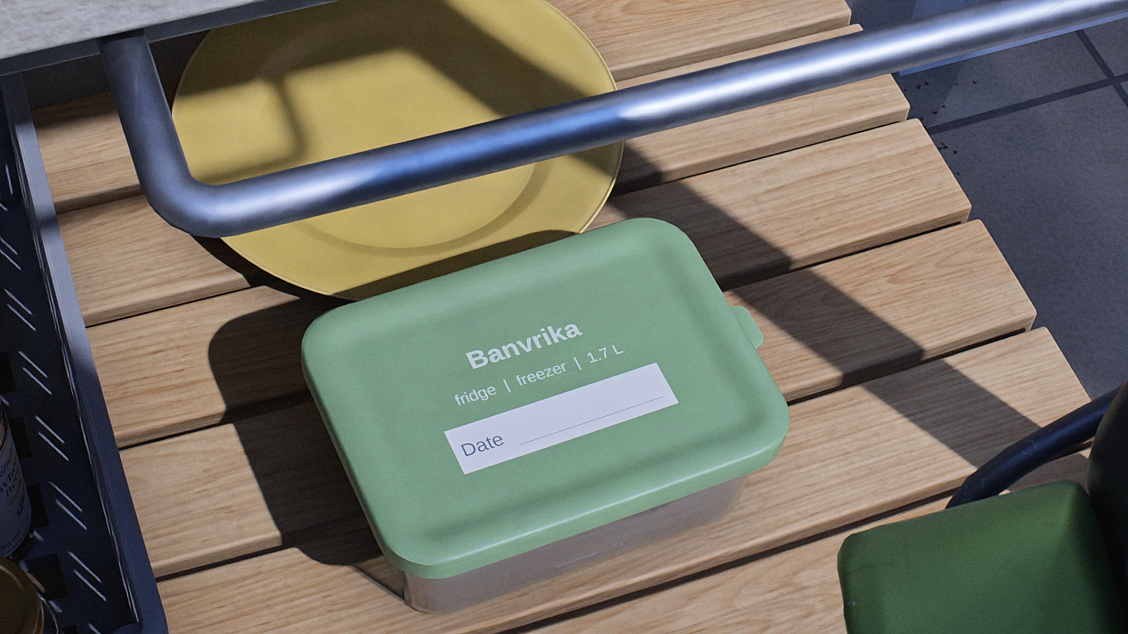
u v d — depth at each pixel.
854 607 0.333
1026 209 1.535
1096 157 1.574
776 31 1.333
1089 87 1.623
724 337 1.067
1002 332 1.195
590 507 0.993
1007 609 0.331
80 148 1.222
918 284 1.203
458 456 1.009
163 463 1.083
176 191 0.475
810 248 1.216
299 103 1.251
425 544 0.971
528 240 1.180
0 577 0.903
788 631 1.044
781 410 1.039
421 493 0.994
